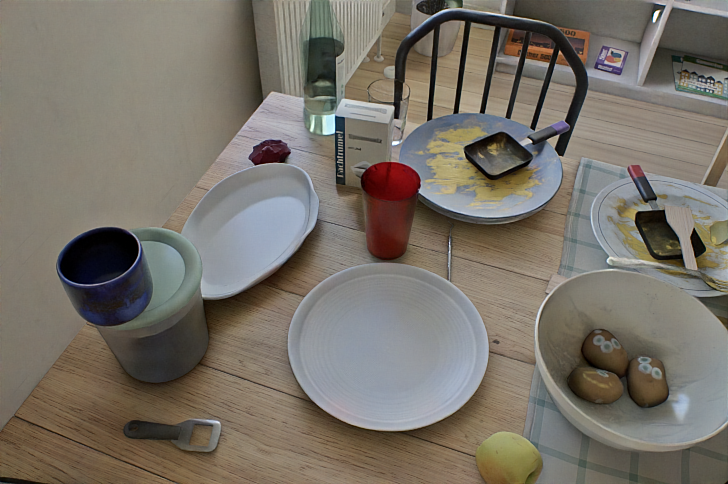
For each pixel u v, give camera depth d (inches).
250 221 38.99
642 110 98.76
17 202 42.68
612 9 104.73
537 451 27.12
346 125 38.23
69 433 29.68
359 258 37.49
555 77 102.80
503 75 104.91
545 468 28.74
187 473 28.48
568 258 37.57
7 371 45.86
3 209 41.63
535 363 32.66
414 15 104.58
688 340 30.91
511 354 33.03
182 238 29.98
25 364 47.58
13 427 29.81
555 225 39.54
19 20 38.76
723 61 103.53
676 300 31.13
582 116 97.36
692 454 29.22
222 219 38.92
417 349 32.79
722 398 28.10
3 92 39.09
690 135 94.56
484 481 28.39
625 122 96.50
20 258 44.31
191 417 30.38
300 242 36.24
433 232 39.01
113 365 32.29
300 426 30.15
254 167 40.96
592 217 38.71
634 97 100.35
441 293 34.77
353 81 103.09
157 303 27.64
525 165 41.08
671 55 104.24
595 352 30.99
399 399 30.74
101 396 31.06
